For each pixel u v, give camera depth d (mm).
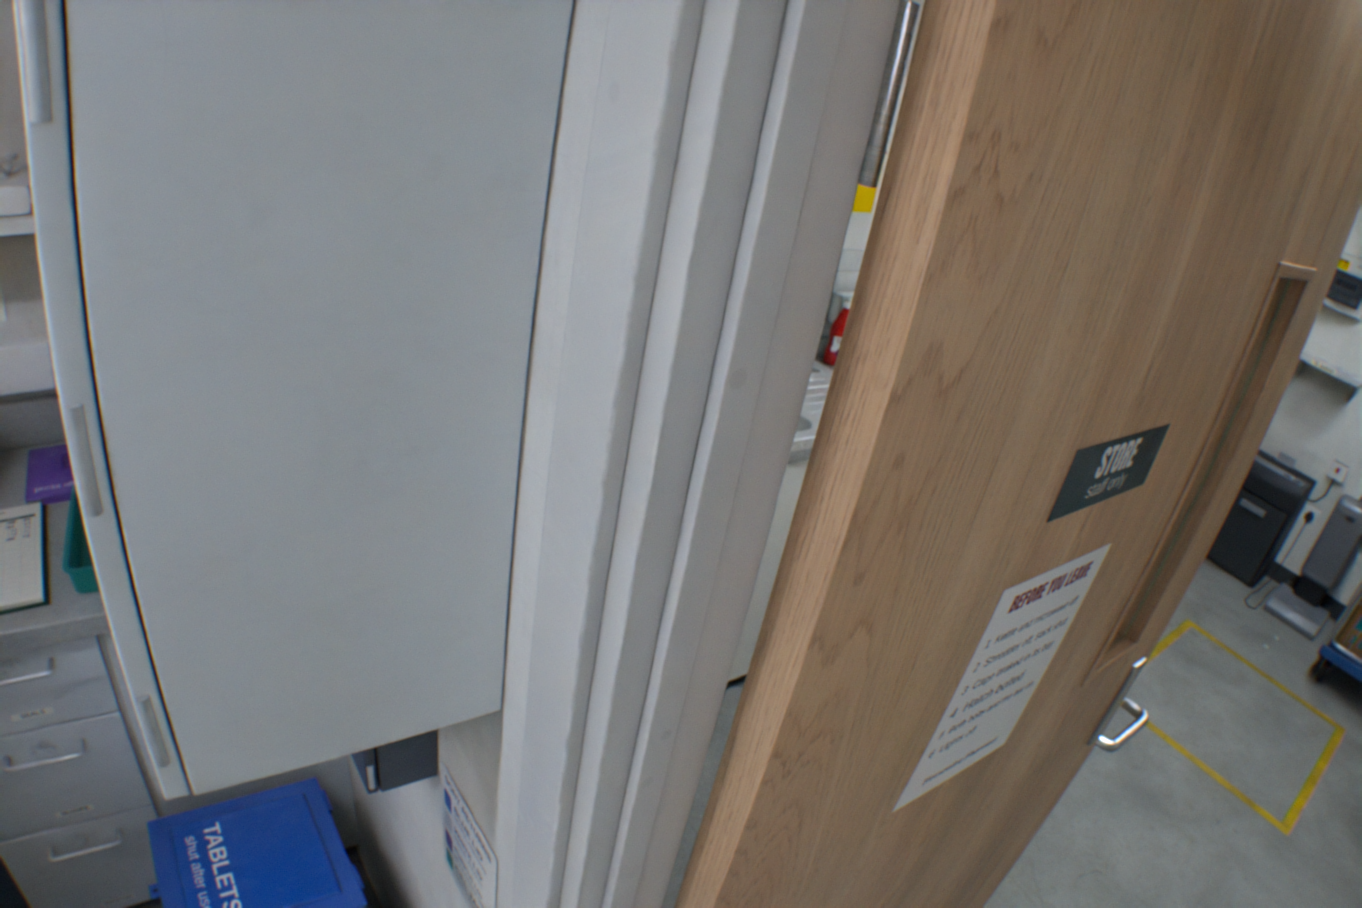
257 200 388
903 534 516
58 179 322
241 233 391
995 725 853
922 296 410
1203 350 700
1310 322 926
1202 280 624
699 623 506
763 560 2195
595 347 436
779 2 337
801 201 387
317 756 590
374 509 521
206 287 392
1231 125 534
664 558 475
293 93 372
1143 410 669
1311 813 2288
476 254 478
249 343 421
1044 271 467
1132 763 2445
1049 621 782
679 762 602
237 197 380
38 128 306
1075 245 474
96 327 365
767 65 351
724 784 618
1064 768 1242
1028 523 628
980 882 1353
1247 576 3648
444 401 514
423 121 420
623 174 391
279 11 347
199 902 1104
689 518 459
